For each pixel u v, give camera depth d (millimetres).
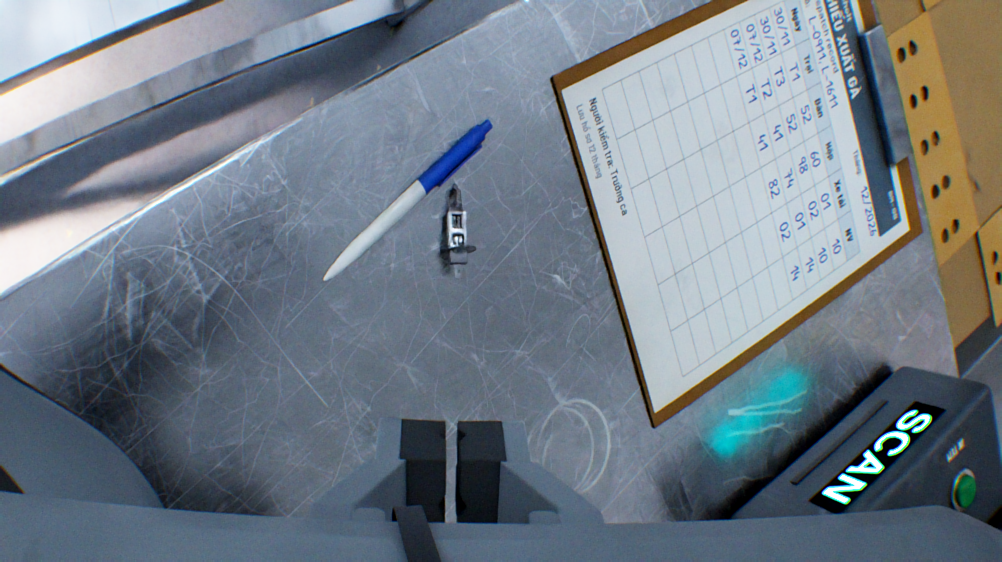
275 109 1359
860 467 622
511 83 585
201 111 1317
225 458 532
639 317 626
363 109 551
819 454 666
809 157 673
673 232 631
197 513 132
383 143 557
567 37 597
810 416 694
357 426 561
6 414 204
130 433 510
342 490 154
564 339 610
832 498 608
